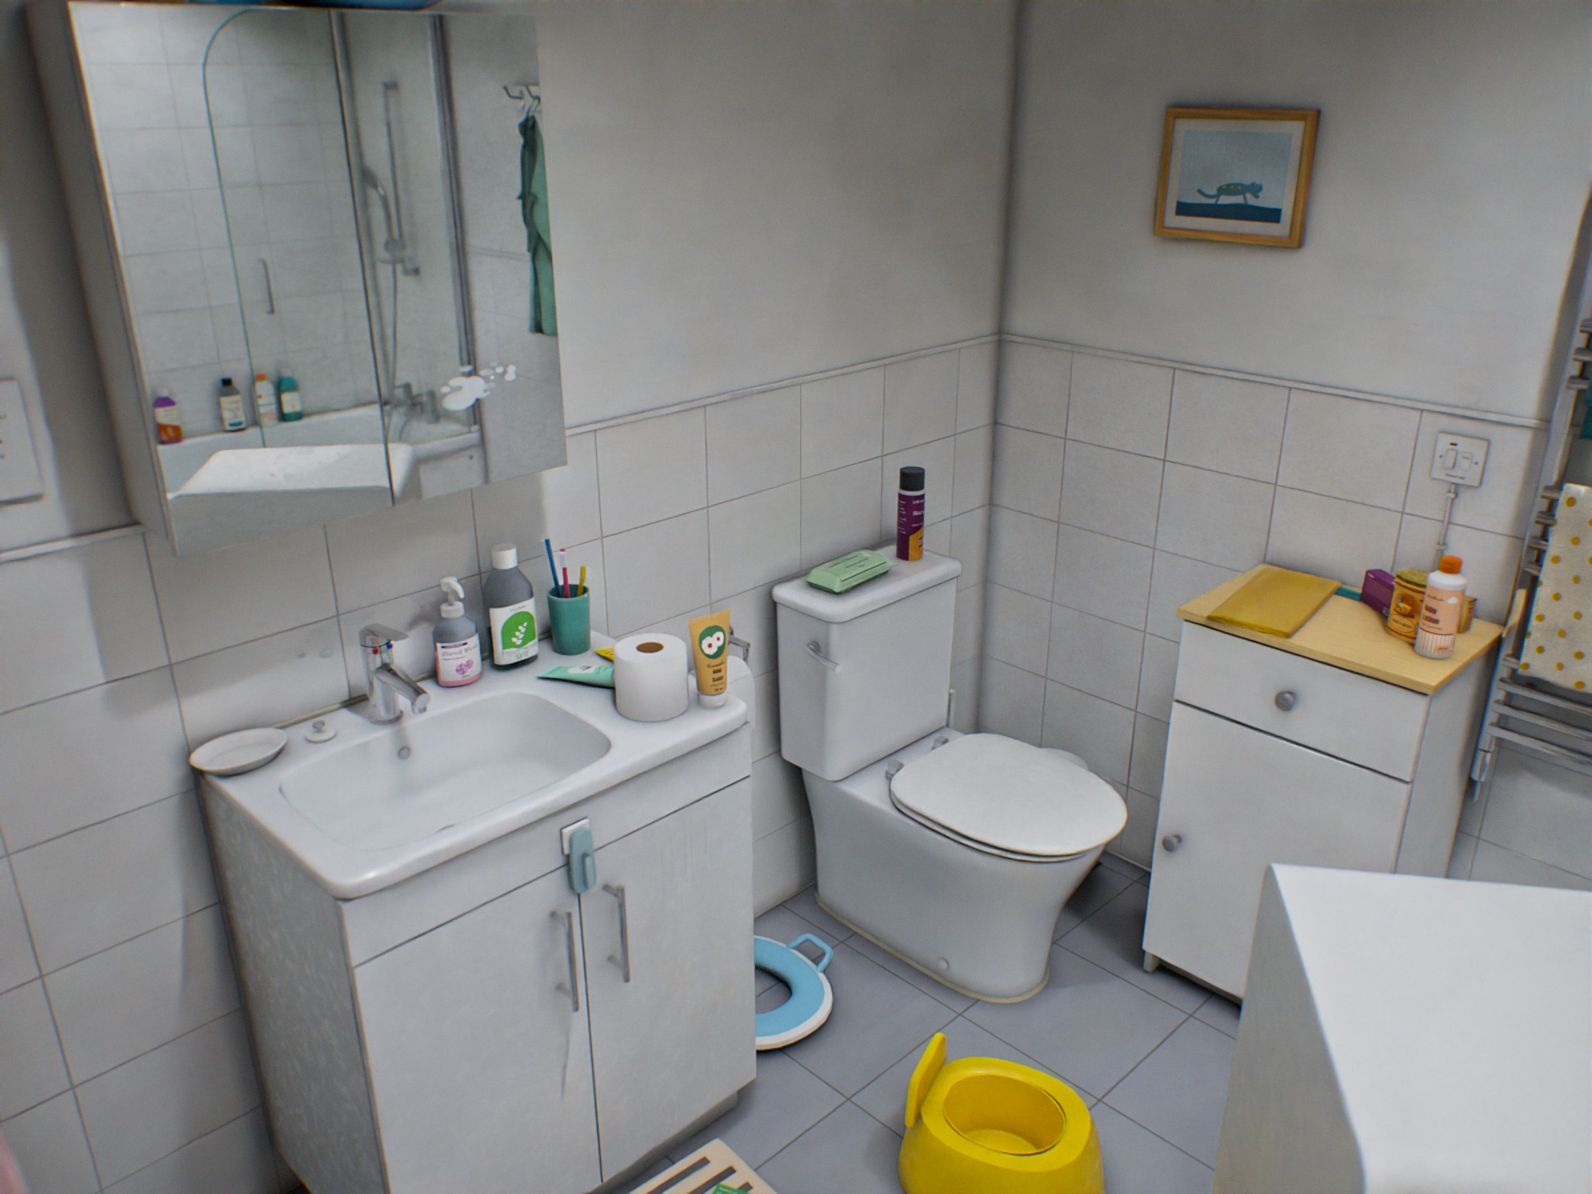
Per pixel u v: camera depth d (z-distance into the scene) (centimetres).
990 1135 226.9
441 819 195.0
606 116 205.5
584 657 217.3
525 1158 193.2
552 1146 196.7
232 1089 206.0
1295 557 257.6
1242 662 233.4
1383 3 218.8
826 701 258.9
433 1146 179.4
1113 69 257.2
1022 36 269.7
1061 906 256.2
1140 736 297.0
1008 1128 227.0
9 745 167.9
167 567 176.0
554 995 188.0
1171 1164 223.9
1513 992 133.2
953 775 259.1
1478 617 235.2
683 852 199.4
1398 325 231.4
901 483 268.7
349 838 189.2
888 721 272.1
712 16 214.6
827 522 270.1
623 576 234.4
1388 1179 112.1
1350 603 240.7
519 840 175.1
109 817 179.9
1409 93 219.8
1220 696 238.6
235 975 200.7
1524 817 239.1
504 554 205.9
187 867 190.1
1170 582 280.0
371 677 192.3
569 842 180.0
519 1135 190.9
